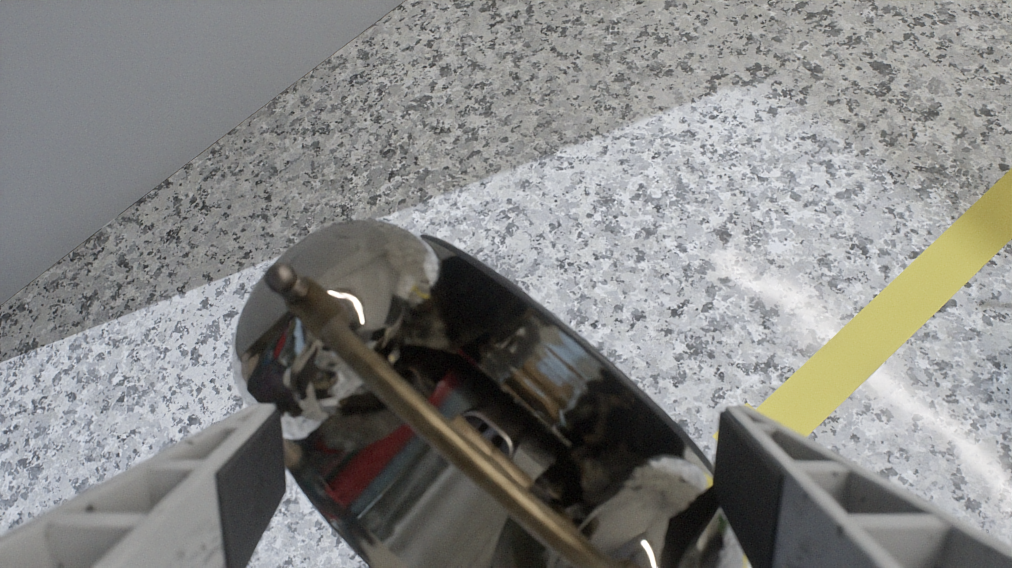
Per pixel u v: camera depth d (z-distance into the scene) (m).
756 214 0.482
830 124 0.501
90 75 0.500
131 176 0.581
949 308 0.428
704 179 0.501
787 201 0.481
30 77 0.473
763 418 0.109
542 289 0.489
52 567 0.076
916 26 0.523
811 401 0.420
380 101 0.596
